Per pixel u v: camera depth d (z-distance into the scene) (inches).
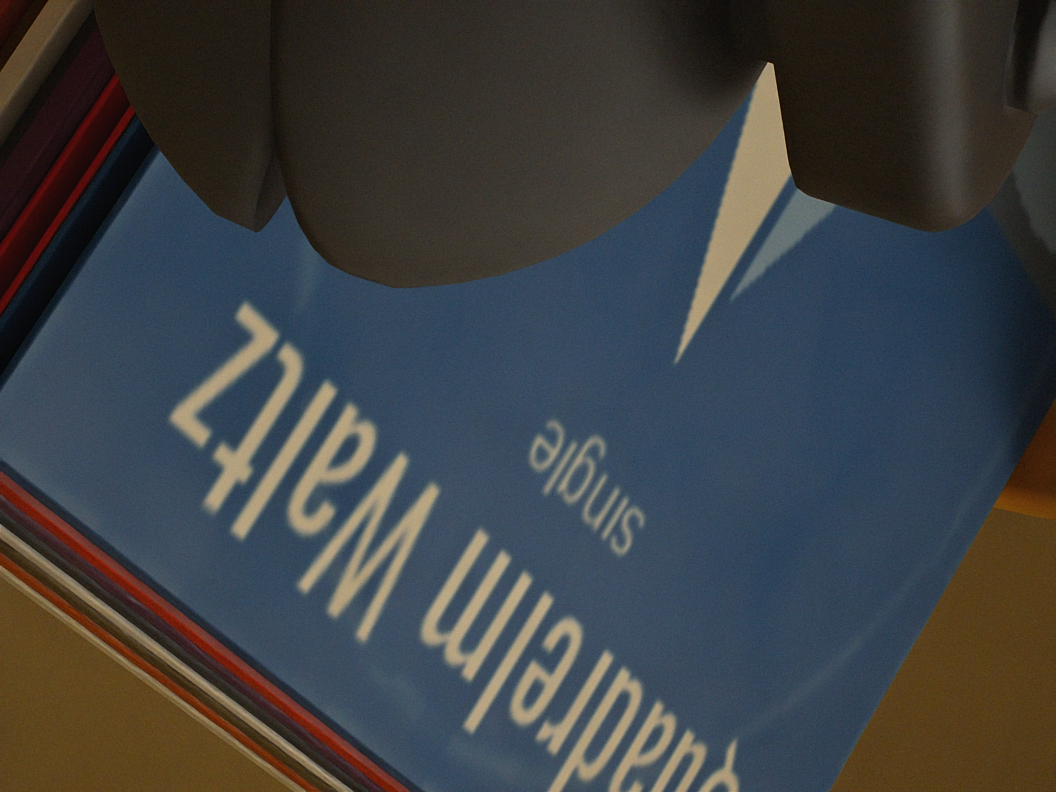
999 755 37.21
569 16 4.22
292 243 12.36
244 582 12.80
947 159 4.29
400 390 13.18
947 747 37.53
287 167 4.37
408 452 13.36
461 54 4.19
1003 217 16.65
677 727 15.76
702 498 15.26
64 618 13.87
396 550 13.51
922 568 17.21
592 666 14.99
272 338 12.45
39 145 11.81
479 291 13.38
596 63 4.30
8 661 27.57
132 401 11.94
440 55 4.19
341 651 13.44
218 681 13.84
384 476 13.28
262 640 13.01
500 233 4.55
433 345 13.25
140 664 14.13
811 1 3.95
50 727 28.28
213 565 12.61
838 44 4.03
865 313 15.88
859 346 15.94
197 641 13.20
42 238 11.67
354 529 13.24
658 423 14.75
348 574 13.31
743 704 16.19
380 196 4.39
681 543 15.24
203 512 12.46
